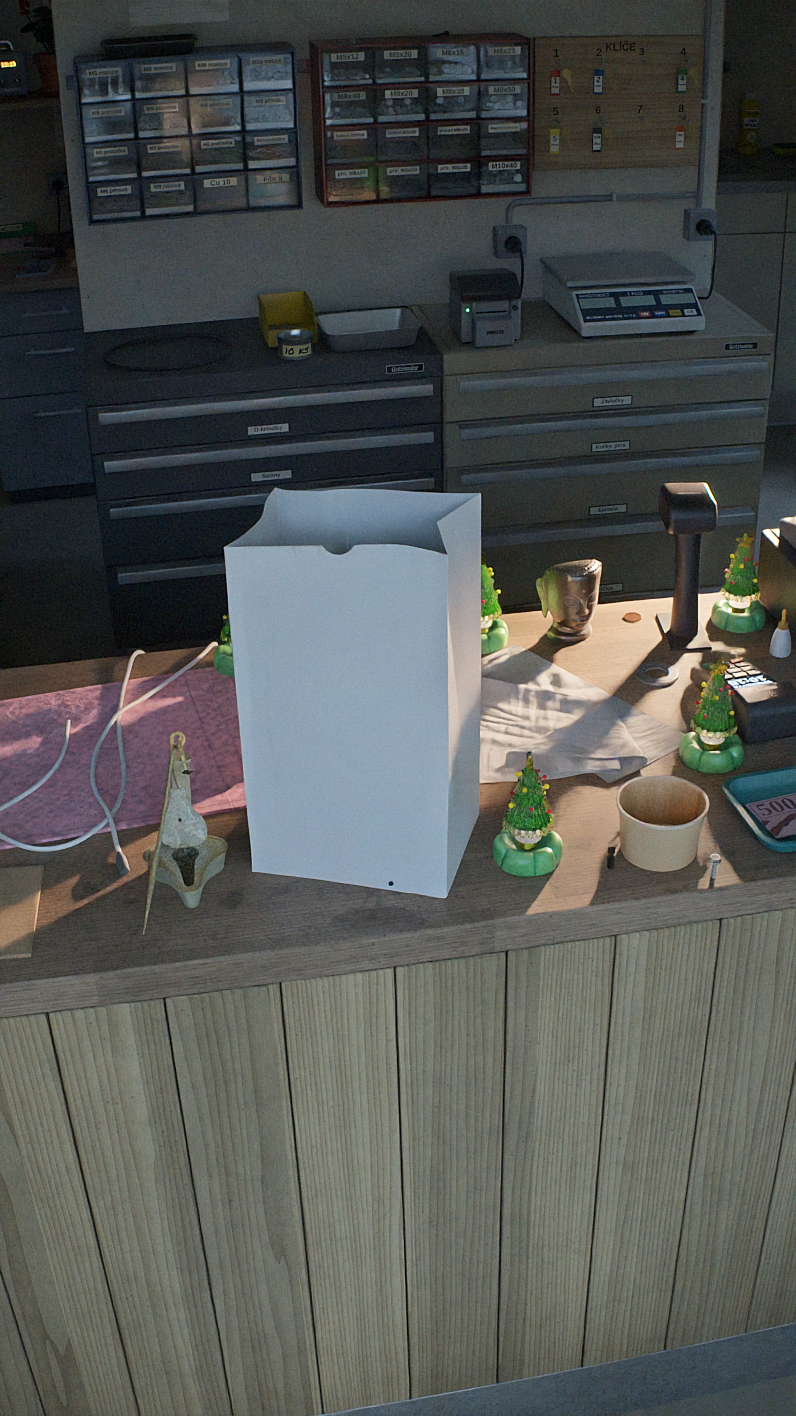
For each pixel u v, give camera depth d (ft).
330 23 10.098
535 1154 5.508
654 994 5.208
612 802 5.473
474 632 5.000
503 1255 5.776
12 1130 4.961
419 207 10.892
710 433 10.825
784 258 16.296
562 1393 6.359
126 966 4.723
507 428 10.385
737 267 16.250
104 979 4.709
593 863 5.156
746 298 16.456
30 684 6.306
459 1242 5.683
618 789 5.546
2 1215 5.156
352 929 4.871
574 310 10.435
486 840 5.285
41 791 5.574
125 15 9.802
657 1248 5.948
